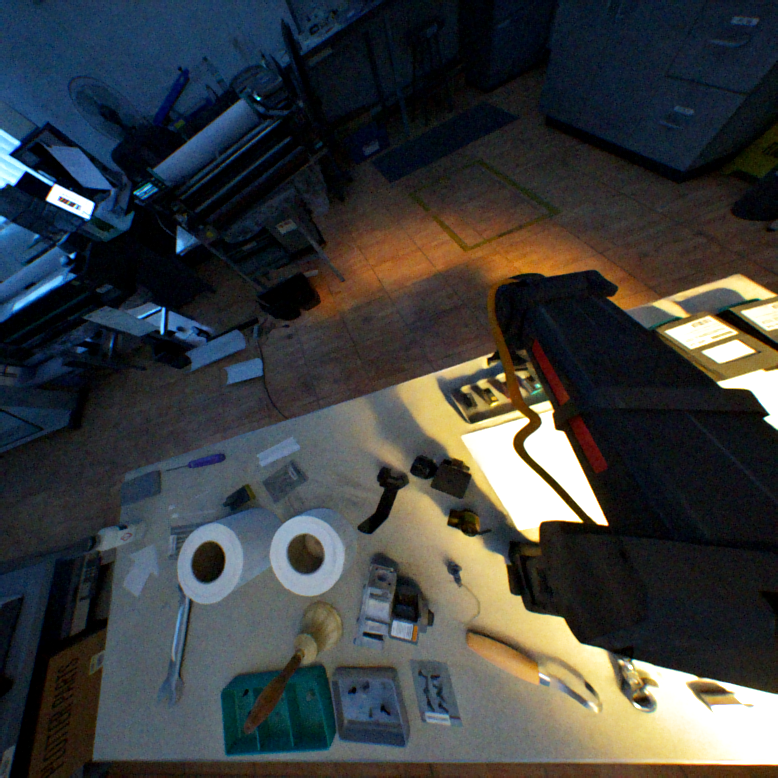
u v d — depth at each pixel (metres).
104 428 2.119
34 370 2.505
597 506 0.359
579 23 1.280
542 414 0.425
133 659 0.495
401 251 1.784
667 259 1.194
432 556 0.402
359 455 0.504
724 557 0.059
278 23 1.884
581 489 0.372
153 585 0.542
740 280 0.410
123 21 1.723
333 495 0.491
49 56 1.777
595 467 0.107
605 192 1.437
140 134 1.749
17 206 1.556
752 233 1.121
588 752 0.286
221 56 1.960
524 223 1.534
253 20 1.845
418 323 1.508
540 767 0.762
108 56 1.835
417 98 2.484
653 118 1.221
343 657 0.390
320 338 1.717
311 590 0.392
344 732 0.348
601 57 1.274
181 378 2.041
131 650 0.503
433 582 0.389
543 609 0.237
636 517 0.082
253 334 1.890
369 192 2.181
